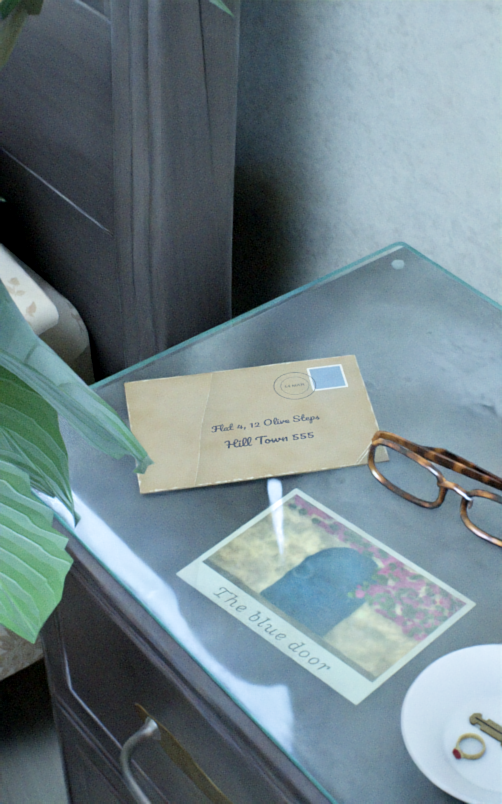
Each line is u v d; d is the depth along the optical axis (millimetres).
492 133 1179
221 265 1252
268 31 1361
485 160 1198
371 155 1313
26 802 1557
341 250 1407
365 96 1287
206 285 1253
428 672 892
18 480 244
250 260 1545
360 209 1358
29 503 239
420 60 1213
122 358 1373
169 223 1198
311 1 1295
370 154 1314
